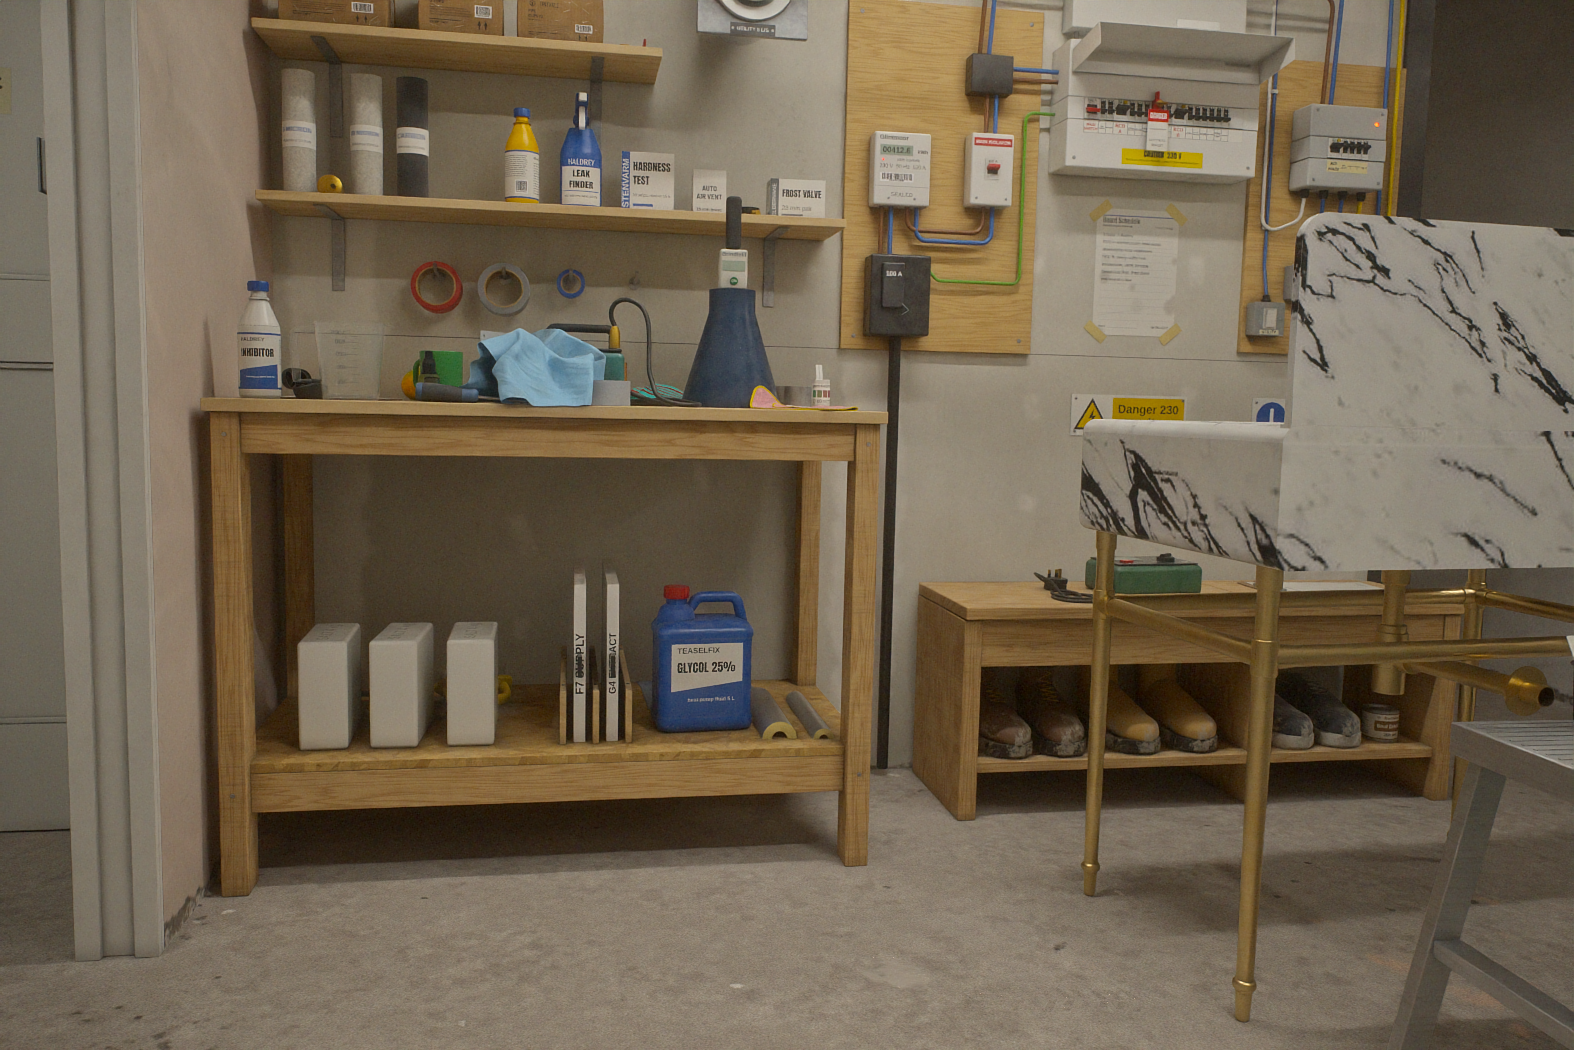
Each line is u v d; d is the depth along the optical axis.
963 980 1.811
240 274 2.261
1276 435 1.585
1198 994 1.784
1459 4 4.126
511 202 2.370
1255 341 2.900
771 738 2.283
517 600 2.666
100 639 1.781
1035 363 2.826
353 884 2.117
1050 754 2.572
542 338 2.221
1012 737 2.538
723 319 2.341
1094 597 2.085
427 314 2.572
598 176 2.487
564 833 2.388
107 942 1.825
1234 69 2.729
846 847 2.242
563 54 2.391
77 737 1.777
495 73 2.542
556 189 2.594
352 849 2.280
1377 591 2.221
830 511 2.773
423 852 2.273
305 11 2.297
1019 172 2.754
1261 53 2.683
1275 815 2.588
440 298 2.574
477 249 2.577
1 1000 1.690
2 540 2.327
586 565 2.686
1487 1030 1.697
